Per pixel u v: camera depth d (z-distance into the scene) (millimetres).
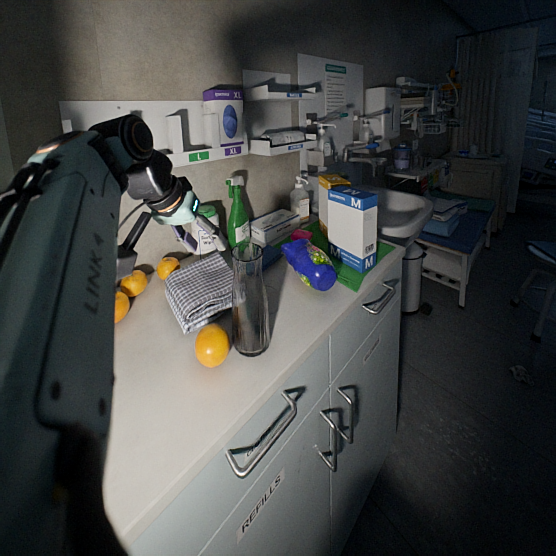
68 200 112
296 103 1122
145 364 464
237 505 399
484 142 2671
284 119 1074
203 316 536
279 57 1032
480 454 900
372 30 1530
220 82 858
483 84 2629
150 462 330
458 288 1548
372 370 718
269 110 1013
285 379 442
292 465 490
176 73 756
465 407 1042
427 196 1934
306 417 511
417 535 737
